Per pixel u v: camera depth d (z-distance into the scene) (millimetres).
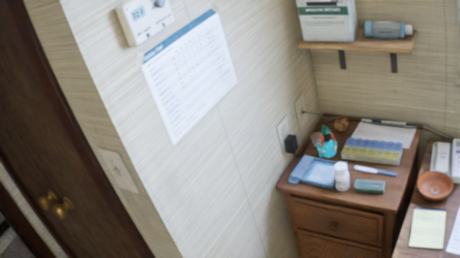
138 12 698
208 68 933
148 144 803
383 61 1272
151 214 881
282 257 1431
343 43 1162
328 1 1112
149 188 820
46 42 683
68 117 781
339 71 1393
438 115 1270
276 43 1192
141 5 702
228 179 1065
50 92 761
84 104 740
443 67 1156
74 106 769
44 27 656
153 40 776
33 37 678
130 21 687
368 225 1142
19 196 1525
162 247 976
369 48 1113
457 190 1102
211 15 916
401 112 1351
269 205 1284
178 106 864
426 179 1156
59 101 761
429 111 1283
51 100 780
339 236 1257
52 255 1675
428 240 988
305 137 1456
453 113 1230
